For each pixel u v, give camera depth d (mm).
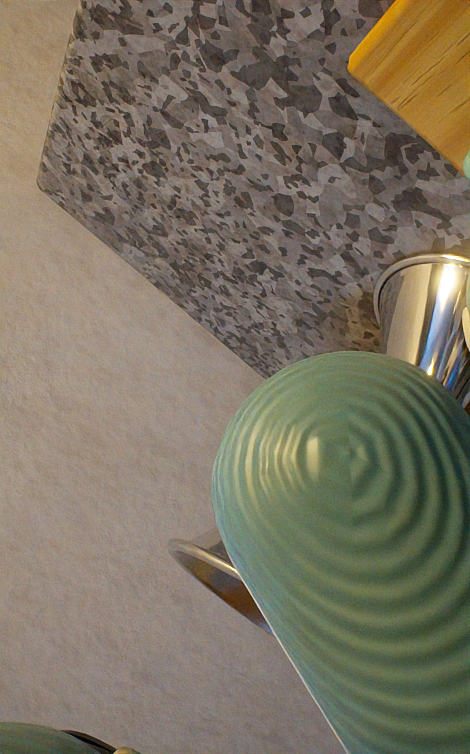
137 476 233
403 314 146
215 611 233
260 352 235
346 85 120
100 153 192
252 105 139
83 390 233
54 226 240
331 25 110
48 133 201
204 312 236
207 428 245
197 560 144
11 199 237
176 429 241
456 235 133
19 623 211
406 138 121
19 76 246
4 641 208
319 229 160
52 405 228
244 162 157
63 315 235
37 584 215
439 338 137
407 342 143
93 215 227
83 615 218
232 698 229
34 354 229
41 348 231
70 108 181
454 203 127
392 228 144
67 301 237
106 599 222
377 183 136
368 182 137
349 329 188
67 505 224
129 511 230
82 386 233
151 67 148
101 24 145
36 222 238
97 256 243
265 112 138
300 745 233
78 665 214
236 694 229
